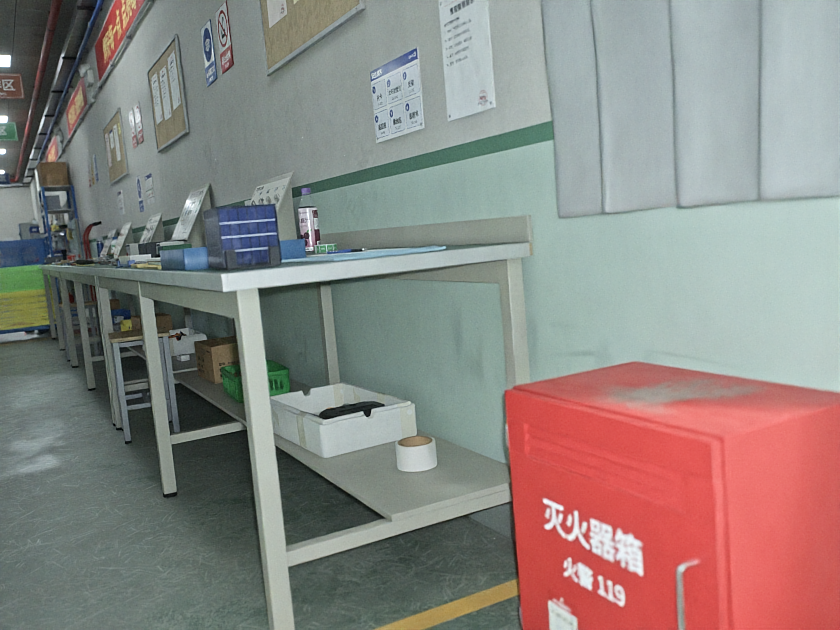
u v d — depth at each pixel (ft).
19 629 5.624
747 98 3.685
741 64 3.660
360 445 6.920
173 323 18.329
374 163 7.770
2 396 15.455
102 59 22.514
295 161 9.739
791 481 3.286
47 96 37.231
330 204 8.914
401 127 7.143
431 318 7.139
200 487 8.524
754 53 3.678
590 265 5.122
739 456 3.122
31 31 26.491
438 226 6.700
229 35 11.420
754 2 3.655
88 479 9.209
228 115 12.072
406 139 7.120
